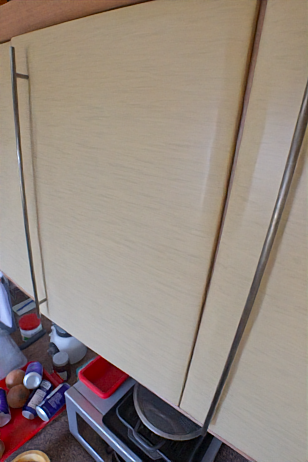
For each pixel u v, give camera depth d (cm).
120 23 33.0
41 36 41.9
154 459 56.6
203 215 34.9
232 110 29.1
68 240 53.8
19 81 48.4
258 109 27.2
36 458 72.7
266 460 40.2
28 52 44.6
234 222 32.7
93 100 39.4
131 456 59.7
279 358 33.8
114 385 71.0
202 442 63.8
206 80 29.2
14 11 43.8
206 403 44.9
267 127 27.0
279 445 37.7
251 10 24.9
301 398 33.3
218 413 43.8
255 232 31.2
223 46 27.0
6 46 51.7
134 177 39.4
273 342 33.7
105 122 39.4
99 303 54.2
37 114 48.0
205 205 34.3
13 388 80.6
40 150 50.6
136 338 50.8
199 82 29.7
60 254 57.2
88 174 44.8
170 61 30.8
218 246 37.0
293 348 32.2
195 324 41.9
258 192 29.6
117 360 57.2
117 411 66.2
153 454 57.3
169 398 51.1
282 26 23.4
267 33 24.6
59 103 43.8
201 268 37.8
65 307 63.2
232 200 32.3
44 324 131.7
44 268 63.3
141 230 41.7
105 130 39.8
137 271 44.9
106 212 45.0
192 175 33.9
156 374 50.8
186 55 29.5
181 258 38.9
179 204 36.4
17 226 70.4
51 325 131.7
